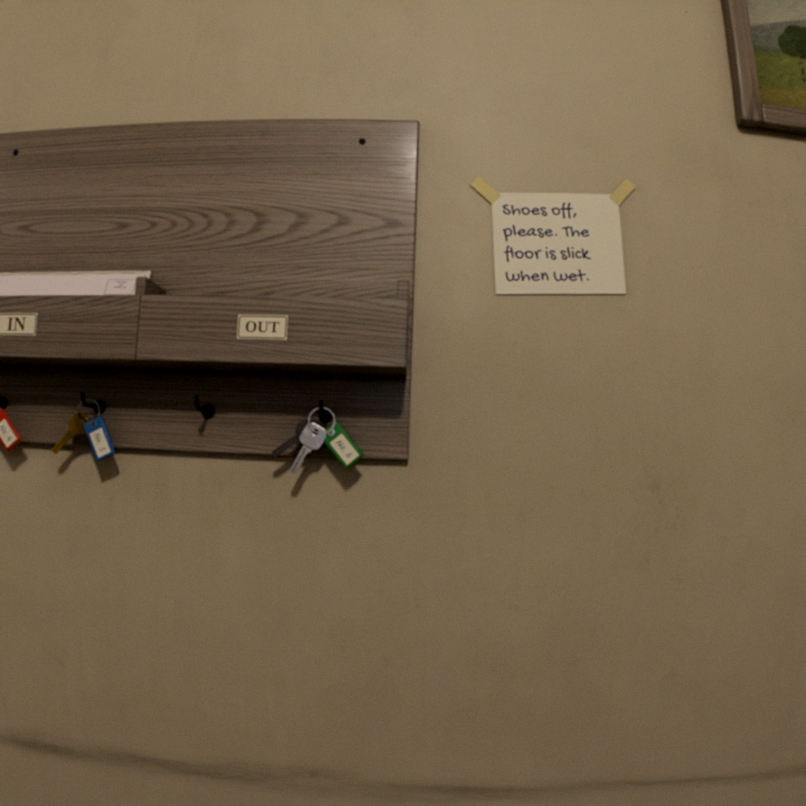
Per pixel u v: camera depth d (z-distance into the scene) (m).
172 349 0.660
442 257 0.752
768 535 0.723
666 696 0.709
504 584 0.722
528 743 0.707
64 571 0.727
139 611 0.723
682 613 0.717
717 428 0.733
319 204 0.746
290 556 0.727
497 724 0.709
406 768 0.706
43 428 0.728
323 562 0.726
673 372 0.739
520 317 0.745
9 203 0.751
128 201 0.749
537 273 0.747
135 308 0.664
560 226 0.751
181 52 0.777
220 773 0.706
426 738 0.709
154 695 0.714
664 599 0.718
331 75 0.771
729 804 0.697
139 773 0.707
